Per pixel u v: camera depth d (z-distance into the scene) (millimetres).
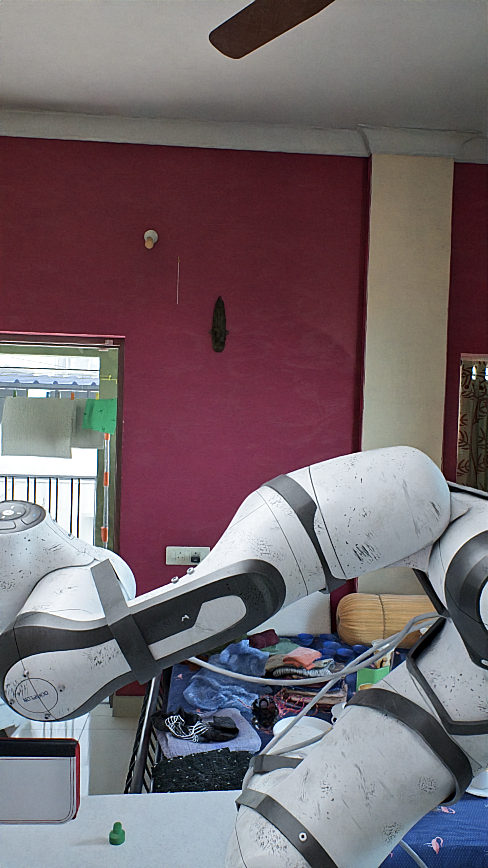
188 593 486
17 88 2628
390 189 2959
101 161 2915
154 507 2968
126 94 2650
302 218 2981
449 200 2978
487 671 512
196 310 2959
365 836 515
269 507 528
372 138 2919
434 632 582
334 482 523
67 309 2921
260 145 2947
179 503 2975
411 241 2971
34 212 2902
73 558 578
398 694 546
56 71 2487
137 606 492
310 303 2992
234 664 2324
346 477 523
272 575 495
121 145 2920
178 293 2952
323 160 2981
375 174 2953
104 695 504
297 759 606
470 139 2938
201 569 503
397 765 523
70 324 2924
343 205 2992
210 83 2542
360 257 3003
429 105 2664
